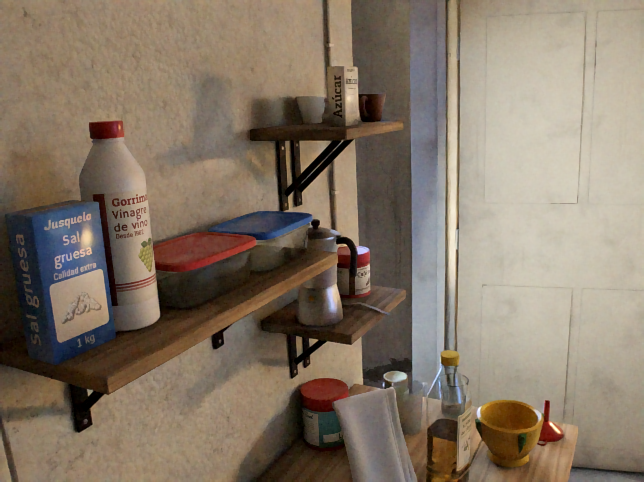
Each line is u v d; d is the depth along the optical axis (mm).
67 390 837
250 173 1194
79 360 678
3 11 706
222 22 1078
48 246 646
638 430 2511
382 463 1154
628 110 2233
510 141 2369
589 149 2304
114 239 727
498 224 2460
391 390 1216
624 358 2455
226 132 1115
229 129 1123
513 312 2528
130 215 730
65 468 841
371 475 1140
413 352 2779
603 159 2297
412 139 2550
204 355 1107
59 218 655
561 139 2319
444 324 2663
